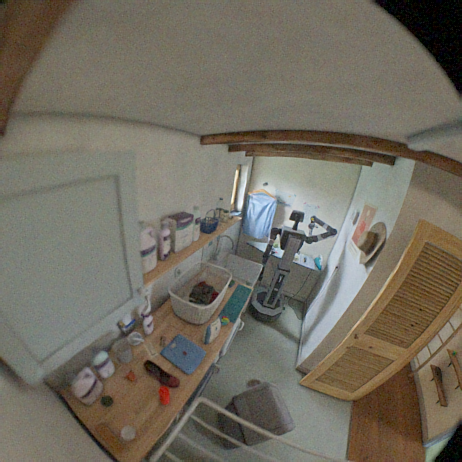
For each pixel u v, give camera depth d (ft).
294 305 9.058
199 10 0.447
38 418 1.067
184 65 1.006
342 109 1.401
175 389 2.924
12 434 0.553
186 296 5.179
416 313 2.425
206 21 0.531
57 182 1.101
